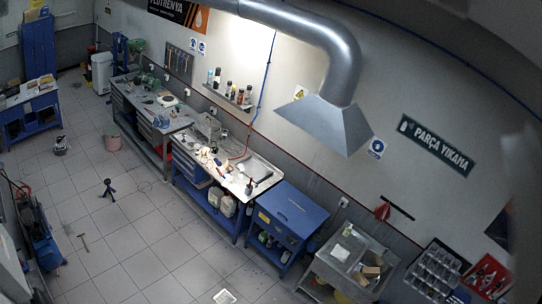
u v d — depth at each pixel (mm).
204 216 3843
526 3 306
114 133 4291
